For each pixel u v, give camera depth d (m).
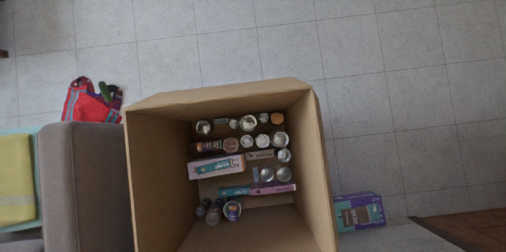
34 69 1.441
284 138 1.195
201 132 1.282
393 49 1.448
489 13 1.462
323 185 0.681
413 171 1.402
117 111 1.409
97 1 1.468
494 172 1.402
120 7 1.465
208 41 1.452
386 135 1.416
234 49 1.449
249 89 0.753
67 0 1.468
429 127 1.418
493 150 1.410
